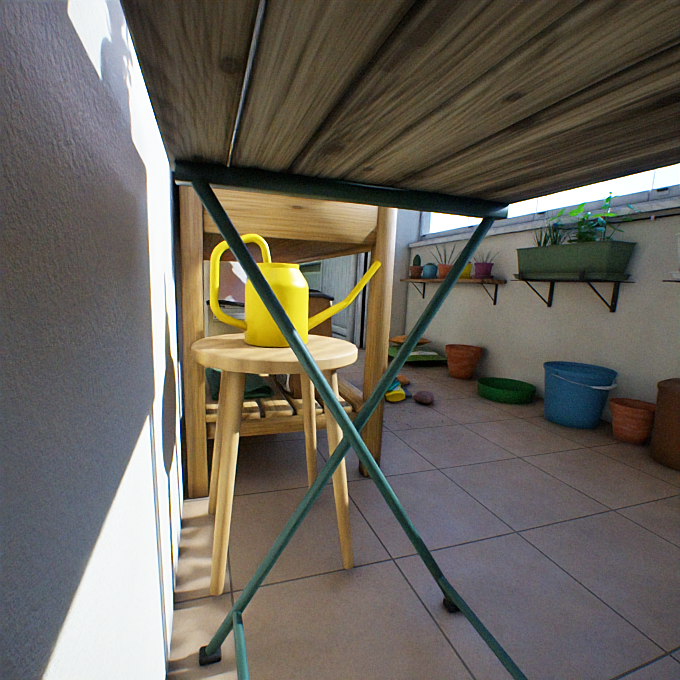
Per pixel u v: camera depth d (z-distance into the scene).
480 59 0.215
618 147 0.332
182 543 0.813
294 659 0.567
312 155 0.392
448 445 1.391
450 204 0.537
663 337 1.490
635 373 1.593
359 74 0.240
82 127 0.213
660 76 0.220
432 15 0.182
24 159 0.143
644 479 1.174
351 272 3.494
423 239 3.289
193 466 0.968
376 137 0.337
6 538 0.124
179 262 1.056
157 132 0.569
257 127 0.325
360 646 0.593
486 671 0.559
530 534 0.888
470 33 0.193
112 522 0.263
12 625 0.125
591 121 0.285
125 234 0.329
